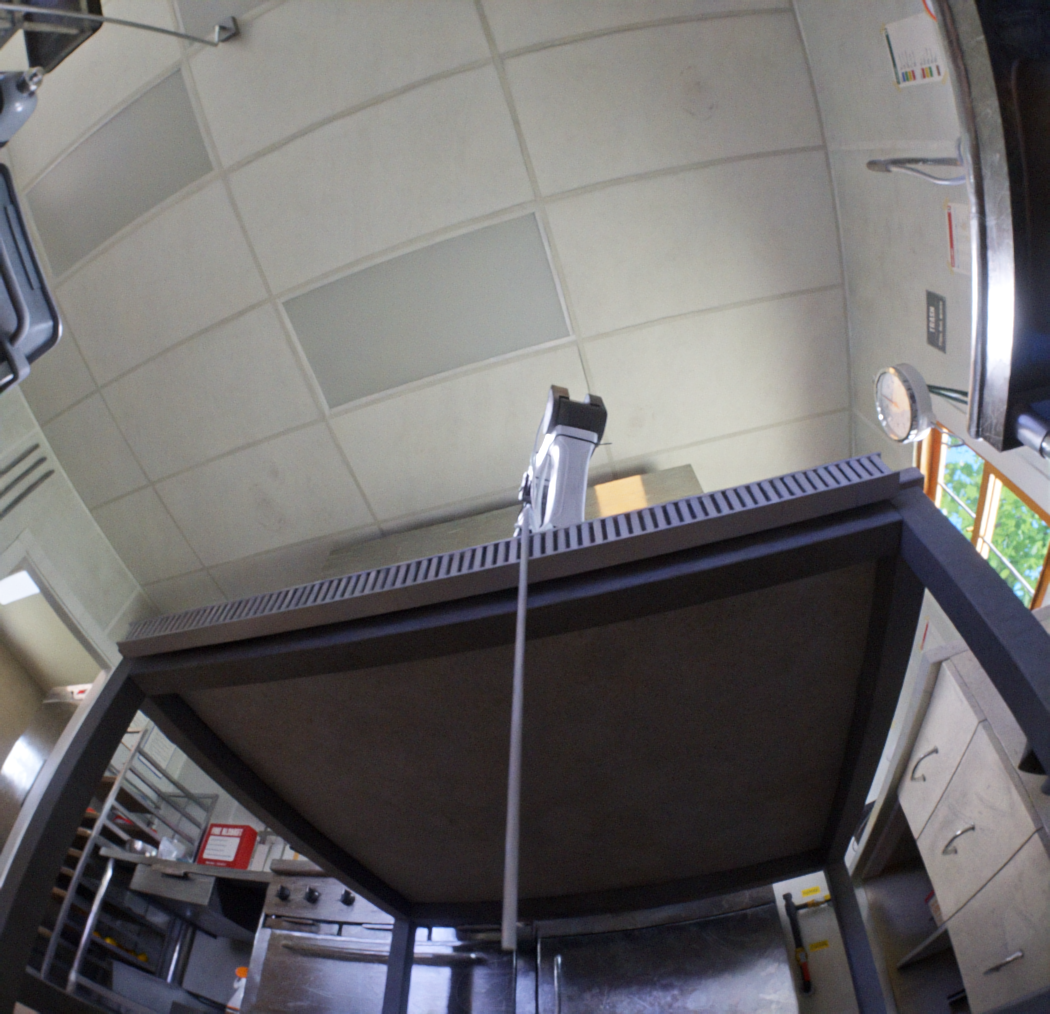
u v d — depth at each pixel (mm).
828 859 964
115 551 2901
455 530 2563
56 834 419
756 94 1724
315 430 2509
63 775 475
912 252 1546
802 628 631
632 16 1573
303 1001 1080
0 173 531
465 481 2669
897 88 1213
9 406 2196
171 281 2075
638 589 532
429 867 1012
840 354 2312
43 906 350
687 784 821
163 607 3152
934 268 1453
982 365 603
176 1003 1167
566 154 1887
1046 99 357
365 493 2700
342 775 808
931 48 961
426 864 1003
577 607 544
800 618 622
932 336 1596
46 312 682
